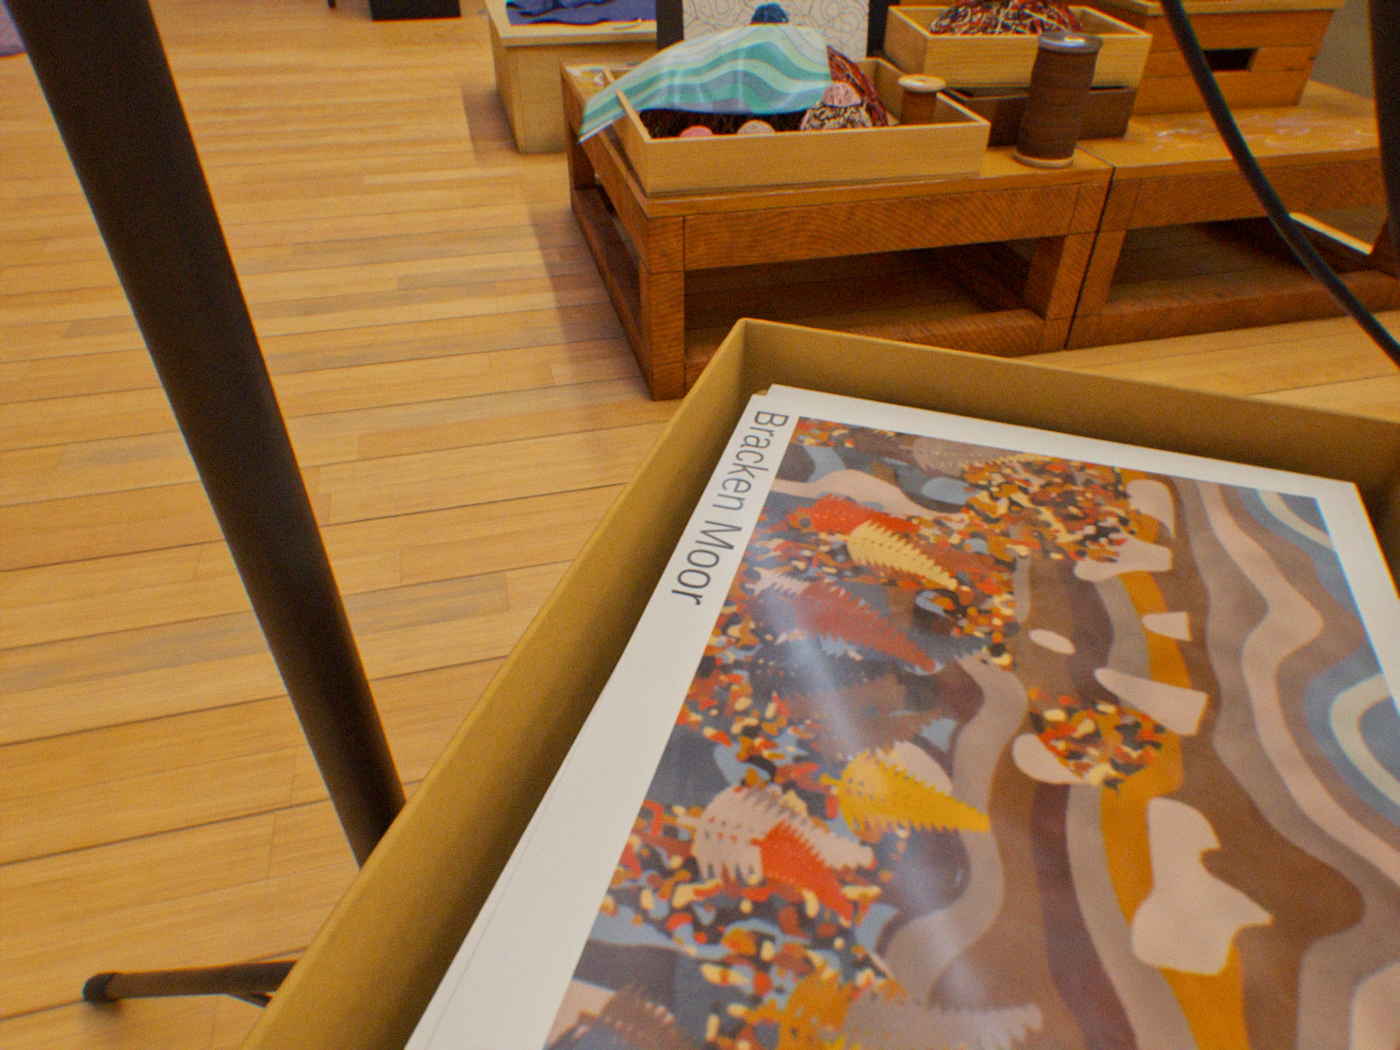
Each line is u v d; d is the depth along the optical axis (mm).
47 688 851
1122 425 461
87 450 1159
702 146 1090
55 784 769
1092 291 1348
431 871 270
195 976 547
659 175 1099
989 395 474
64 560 993
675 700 317
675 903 259
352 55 2936
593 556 345
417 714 833
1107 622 351
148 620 923
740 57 1217
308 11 3521
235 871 709
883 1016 236
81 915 680
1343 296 354
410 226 1777
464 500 1087
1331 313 1500
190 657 884
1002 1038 232
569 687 349
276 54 2934
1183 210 1303
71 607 936
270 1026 208
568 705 352
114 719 824
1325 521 402
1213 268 1665
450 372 1328
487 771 293
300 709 302
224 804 756
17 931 670
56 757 791
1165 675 329
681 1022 234
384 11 3359
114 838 730
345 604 945
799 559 377
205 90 2568
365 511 1068
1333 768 298
